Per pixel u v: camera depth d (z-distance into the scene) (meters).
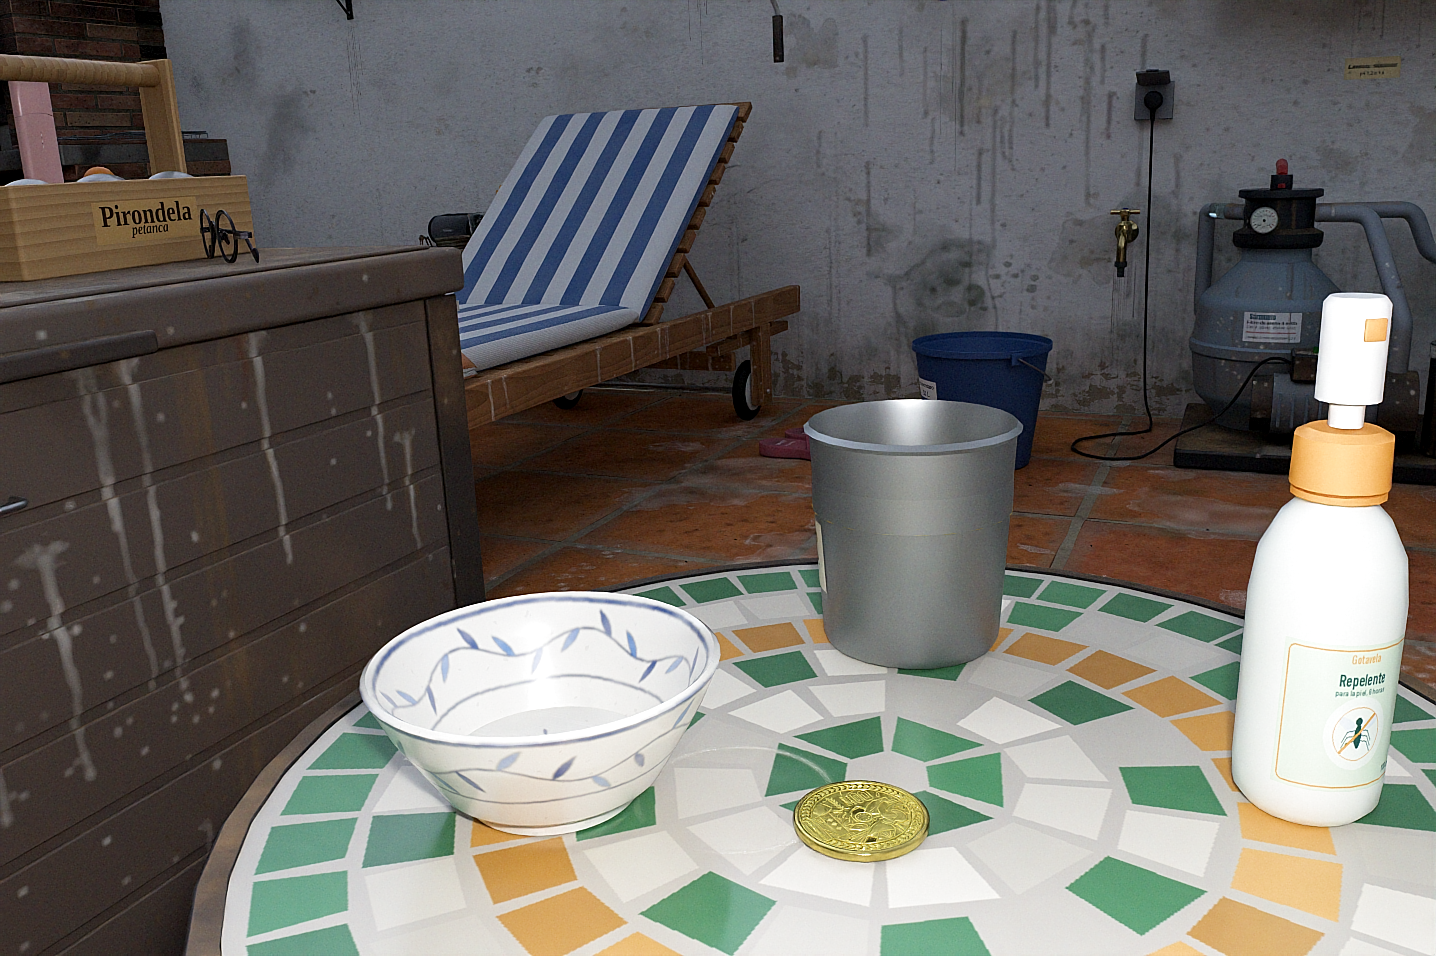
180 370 0.831
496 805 0.318
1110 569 1.787
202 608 0.861
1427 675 1.379
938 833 0.329
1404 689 0.400
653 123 2.747
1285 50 2.470
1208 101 2.562
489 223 2.717
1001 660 0.440
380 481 1.034
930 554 0.417
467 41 3.350
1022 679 0.423
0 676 0.717
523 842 0.334
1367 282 2.518
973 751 0.374
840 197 2.991
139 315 0.780
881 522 0.417
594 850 0.328
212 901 0.309
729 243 3.160
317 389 0.954
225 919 0.302
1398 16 2.362
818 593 0.517
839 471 0.423
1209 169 2.598
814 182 3.011
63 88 3.539
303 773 0.378
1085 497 2.167
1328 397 0.300
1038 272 2.824
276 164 3.785
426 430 1.087
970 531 0.418
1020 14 2.686
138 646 0.811
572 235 2.584
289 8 3.598
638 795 0.339
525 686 0.391
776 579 0.537
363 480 1.013
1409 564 1.745
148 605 0.817
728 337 2.802
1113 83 2.638
